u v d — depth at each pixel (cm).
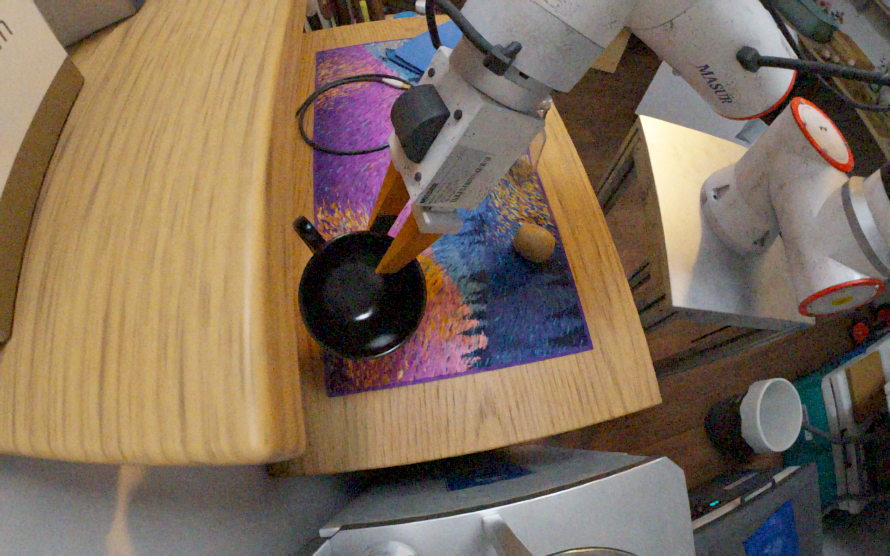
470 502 45.9
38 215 6.0
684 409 124.4
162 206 6.0
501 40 16.6
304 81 59.4
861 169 137.6
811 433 99.6
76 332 5.1
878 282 23.1
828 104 149.0
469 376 42.5
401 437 39.9
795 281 32.6
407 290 36.4
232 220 5.9
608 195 72.8
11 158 5.1
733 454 117.1
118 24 9.0
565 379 42.4
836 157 28.5
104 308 5.3
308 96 57.9
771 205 38.7
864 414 79.5
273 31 7.9
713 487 102.9
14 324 5.0
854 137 136.6
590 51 16.8
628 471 40.2
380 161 52.5
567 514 38.6
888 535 55.2
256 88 7.1
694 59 16.6
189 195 6.1
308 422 40.2
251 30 8.0
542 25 15.4
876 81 8.6
